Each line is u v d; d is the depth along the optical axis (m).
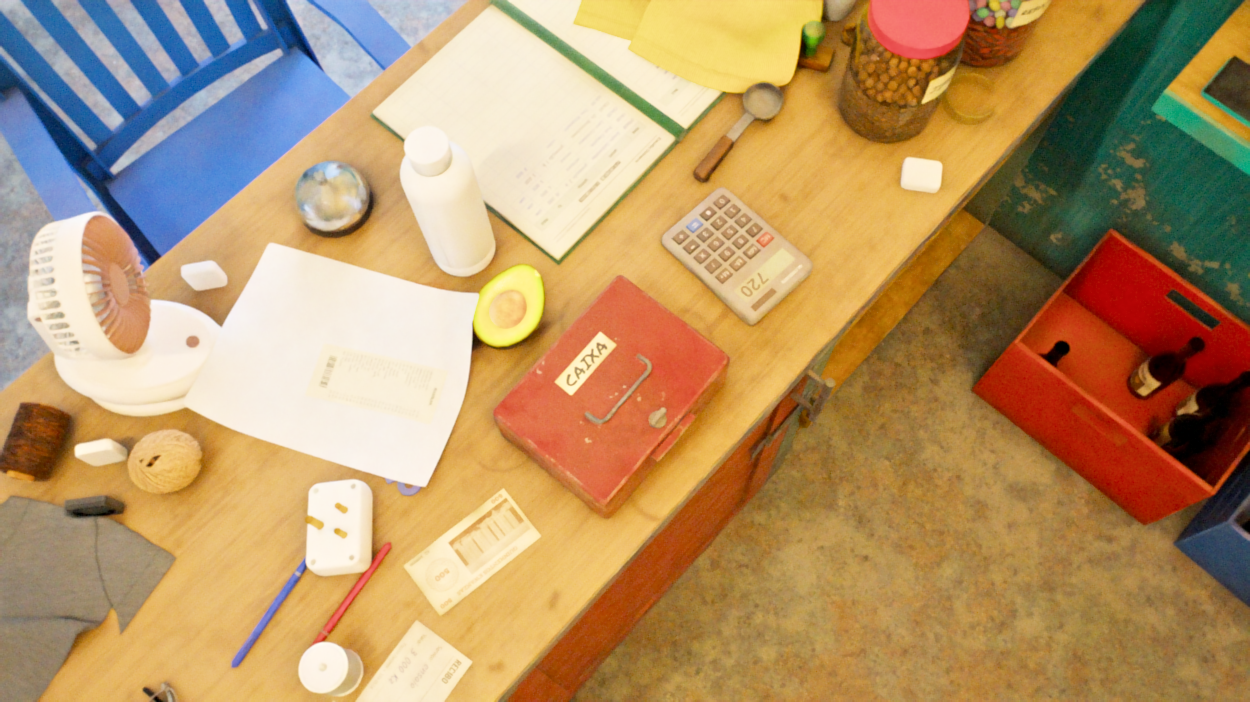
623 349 1.065
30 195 2.251
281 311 1.160
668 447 1.040
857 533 1.968
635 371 1.056
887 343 2.103
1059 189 1.954
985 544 1.958
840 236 1.185
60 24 1.568
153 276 1.179
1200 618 1.905
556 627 1.036
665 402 1.044
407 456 1.096
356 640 1.034
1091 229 1.971
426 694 1.014
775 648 1.896
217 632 1.039
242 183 1.770
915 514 1.979
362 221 1.189
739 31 1.268
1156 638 1.893
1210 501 1.958
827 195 1.203
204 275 1.141
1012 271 2.155
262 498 1.087
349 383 1.129
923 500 1.989
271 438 1.109
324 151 1.233
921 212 1.194
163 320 1.104
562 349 1.065
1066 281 1.861
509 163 1.214
